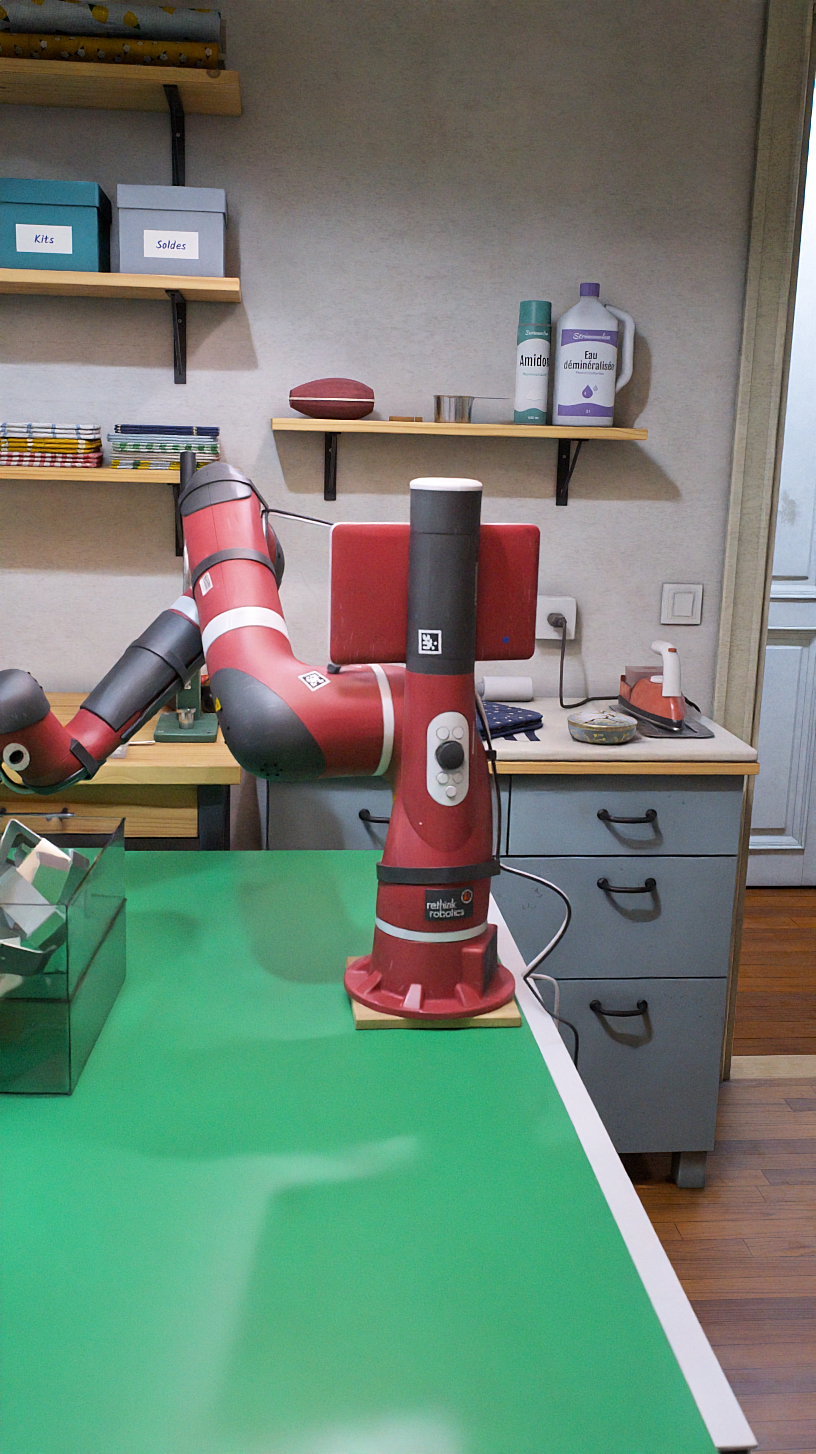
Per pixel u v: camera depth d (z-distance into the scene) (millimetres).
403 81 2710
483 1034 1621
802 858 4602
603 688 3016
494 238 2790
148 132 2684
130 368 2775
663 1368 1054
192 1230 1214
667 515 2947
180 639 1938
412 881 1631
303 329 2792
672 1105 2704
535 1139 1386
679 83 2761
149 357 2774
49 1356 1048
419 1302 1124
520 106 2741
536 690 3002
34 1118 1399
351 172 2736
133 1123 1394
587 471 2910
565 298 2829
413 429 2659
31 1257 1169
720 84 2769
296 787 2491
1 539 2822
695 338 2873
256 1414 993
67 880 1579
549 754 2495
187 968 1790
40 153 2674
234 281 2503
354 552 1591
